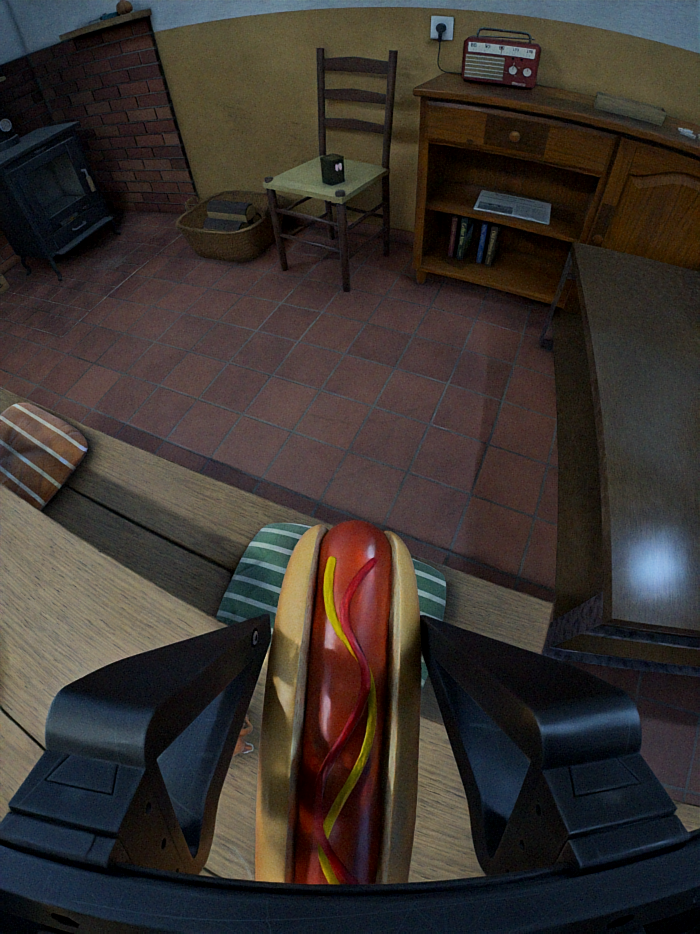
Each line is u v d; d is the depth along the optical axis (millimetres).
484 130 1142
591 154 1059
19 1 1377
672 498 725
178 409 1479
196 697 78
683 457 772
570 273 1437
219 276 1930
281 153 1841
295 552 133
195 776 83
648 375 896
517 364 1528
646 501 725
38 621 342
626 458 778
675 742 836
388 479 1289
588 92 1145
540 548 1147
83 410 1509
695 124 1038
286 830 94
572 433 1155
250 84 1579
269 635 134
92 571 369
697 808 236
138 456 821
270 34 1358
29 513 405
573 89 1160
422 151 1300
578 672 77
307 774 106
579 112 973
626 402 854
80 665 322
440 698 112
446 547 1165
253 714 303
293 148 1797
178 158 2028
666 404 848
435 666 118
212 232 1815
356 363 1556
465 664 95
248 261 1987
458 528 1193
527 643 603
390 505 1242
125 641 334
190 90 1680
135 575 367
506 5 1015
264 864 92
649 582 644
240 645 106
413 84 1371
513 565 1126
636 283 1098
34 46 1615
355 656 116
